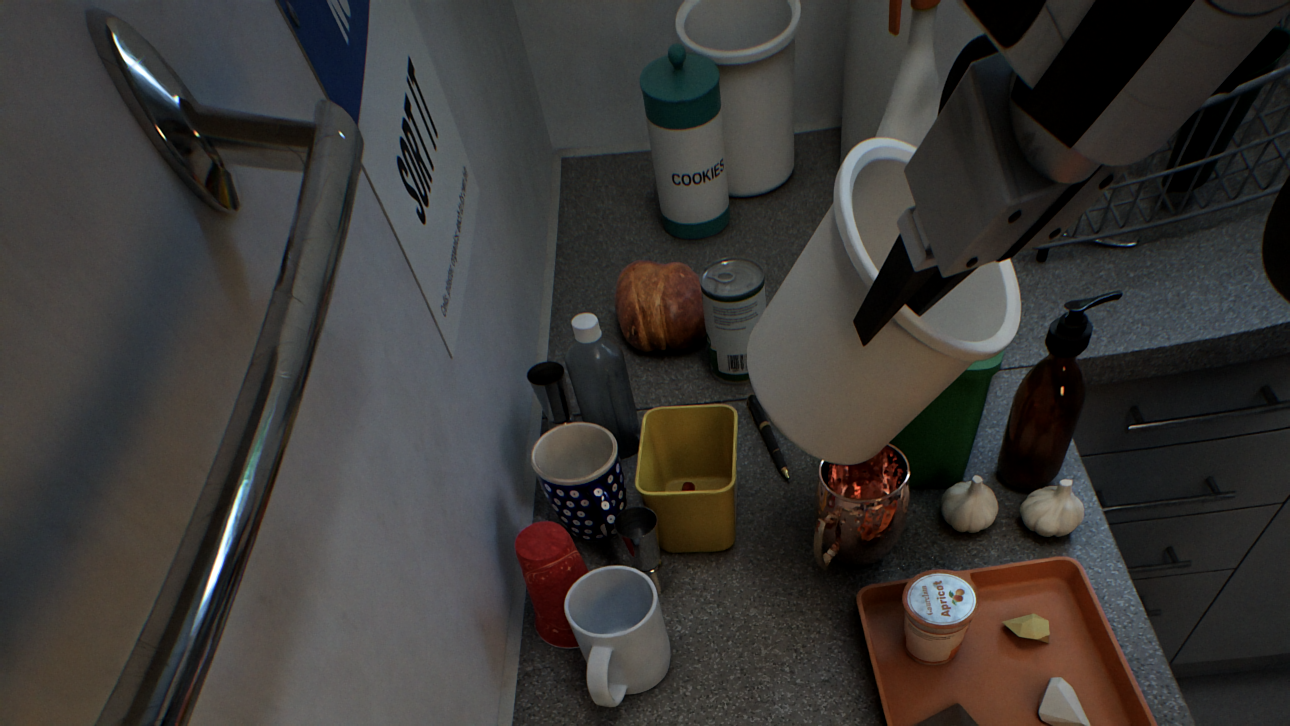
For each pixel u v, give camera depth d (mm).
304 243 369
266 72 516
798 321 580
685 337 989
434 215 721
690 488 866
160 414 367
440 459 667
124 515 339
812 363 585
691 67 1052
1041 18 336
